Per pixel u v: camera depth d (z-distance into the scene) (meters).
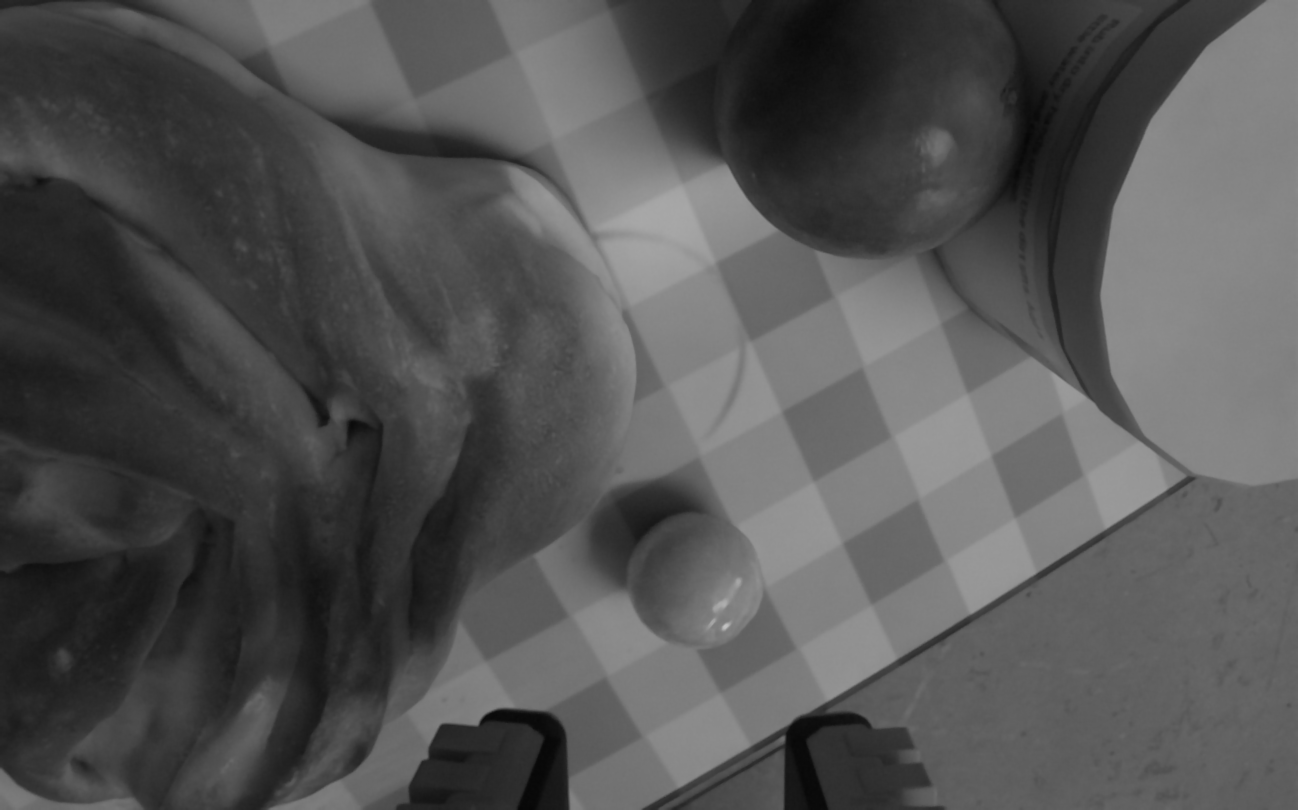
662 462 0.297
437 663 0.249
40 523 0.193
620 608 0.298
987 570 0.343
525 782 0.202
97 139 0.199
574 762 0.298
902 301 0.318
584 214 0.280
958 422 0.331
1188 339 0.266
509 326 0.235
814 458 0.315
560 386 0.242
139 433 0.198
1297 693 1.702
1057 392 0.344
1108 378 0.260
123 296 0.196
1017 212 0.278
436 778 0.196
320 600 0.221
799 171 0.250
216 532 0.217
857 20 0.250
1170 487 0.370
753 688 0.317
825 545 0.320
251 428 0.210
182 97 0.210
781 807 1.359
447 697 0.281
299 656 0.226
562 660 0.293
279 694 0.228
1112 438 0.355
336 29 0.250
